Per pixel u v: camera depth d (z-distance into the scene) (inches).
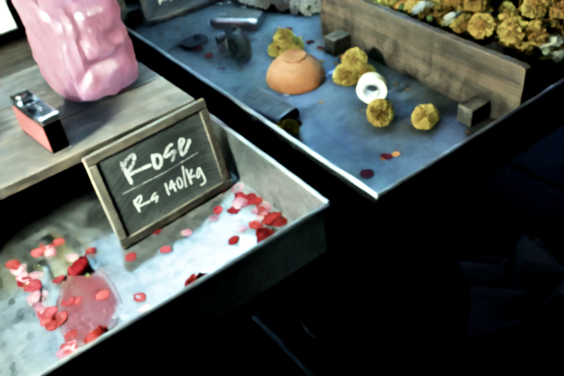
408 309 71.27
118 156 34.61
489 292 69.55
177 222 37.54
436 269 68.58
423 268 69.89
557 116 43.13
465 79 44.00
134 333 28.19
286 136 39.13
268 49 54.00
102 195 34.48
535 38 42.54
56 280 34.73
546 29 42.65
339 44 52.27
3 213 39.96
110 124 38.38
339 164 41.44
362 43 51.75
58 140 36.00
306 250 33.13
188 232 36.65
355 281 73.39
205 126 37.39
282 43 52.50
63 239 37.40
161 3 61.07
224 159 40.75
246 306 32.35
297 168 40.25
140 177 35.70
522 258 70.61
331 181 37.49
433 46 45.17
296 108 45.24
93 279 34.56
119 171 34.85
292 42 52.59
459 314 61.21
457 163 37.67
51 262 36.02
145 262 35.23
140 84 42.10
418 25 45.49
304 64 48.53
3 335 32.22
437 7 46.73
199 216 37.74
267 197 37.87
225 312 31.40
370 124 44.60
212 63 54.11
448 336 58.95
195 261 34.87
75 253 36.39
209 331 31.45
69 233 37.80
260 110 45.45
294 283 33.95
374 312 40.63
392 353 67.35
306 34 56.44
